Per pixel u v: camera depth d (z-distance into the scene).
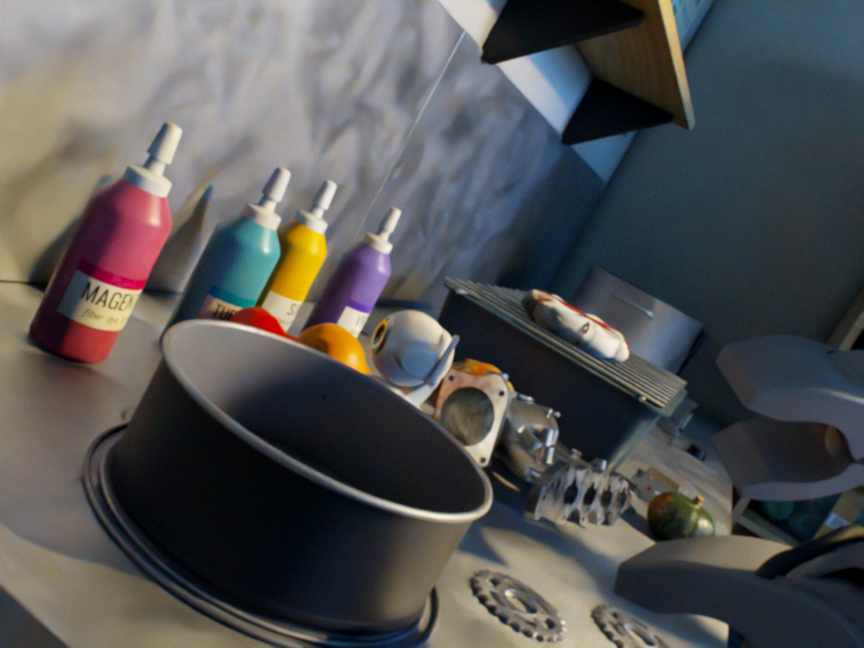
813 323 2.144
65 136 0.638
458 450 0.562
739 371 0.617
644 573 0.438
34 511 0.413
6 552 0.372
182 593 0.406
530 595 0.604
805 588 0.401
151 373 0.642
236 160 0.833
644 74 1.449
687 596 0.421
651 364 1.424
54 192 0.658
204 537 0.417
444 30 1.053
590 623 0.623
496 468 0.862
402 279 1.381
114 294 0.581
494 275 1.828
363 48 0.919
